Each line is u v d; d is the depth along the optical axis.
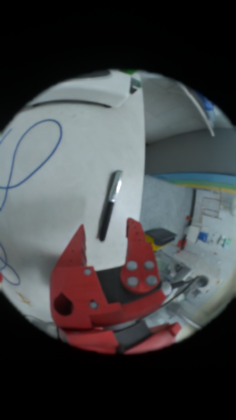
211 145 0.401
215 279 0.989
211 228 1.795
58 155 0.115
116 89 0.063
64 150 0.117
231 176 0.320
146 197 1.399
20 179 0.088
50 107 0.062
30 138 0.074
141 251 0.056
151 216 1.535
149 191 1.406
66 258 0.057
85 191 0.152
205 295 1.272
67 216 0.146
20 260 0.100
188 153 0.654
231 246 1.086
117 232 0.199
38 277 0.124
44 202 0.121
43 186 0.115
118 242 0.206
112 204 0.166
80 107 0.096
